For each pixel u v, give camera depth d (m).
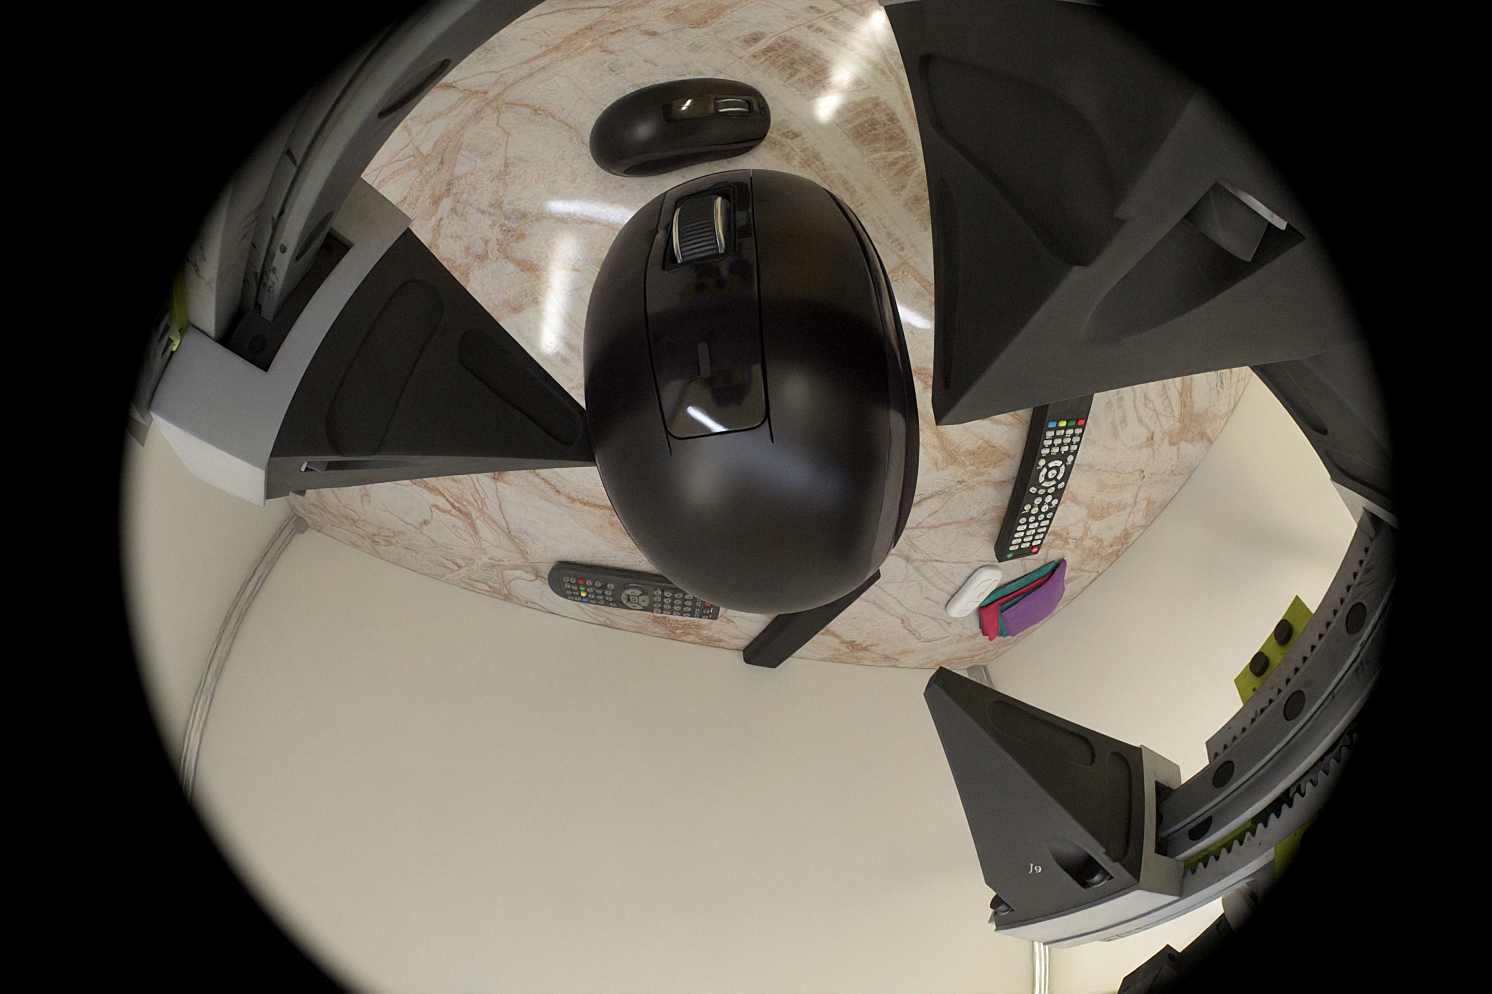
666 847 0.270
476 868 0.174
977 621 0.470
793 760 0.388
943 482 0.300
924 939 0.221
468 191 0.122
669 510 0.052
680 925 0.207
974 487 0.305
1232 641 0.190
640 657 0.421
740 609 0.068
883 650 0.502
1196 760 0.174
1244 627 0.177
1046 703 0.445
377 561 0.337
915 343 0.219
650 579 0.351
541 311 0.192
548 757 0.295
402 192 0.102
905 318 0.208
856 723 0.451
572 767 0.298
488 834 0.208
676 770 0.337
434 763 0.230
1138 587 0.356
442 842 0.176
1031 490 0.280
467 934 0.110
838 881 0.281
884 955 0.204
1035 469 0.265
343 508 0.281
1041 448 0.251
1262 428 0.168
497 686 0.323
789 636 0.416
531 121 0.100
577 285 0.184
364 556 0.330
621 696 0.377
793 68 0.094
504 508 0.300
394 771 0.198
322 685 0.200
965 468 0.290
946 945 0.211
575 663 0.383
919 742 0.454
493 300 0.180
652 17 0.056
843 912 0.250
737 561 0.055
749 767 0.366
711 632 0.445
